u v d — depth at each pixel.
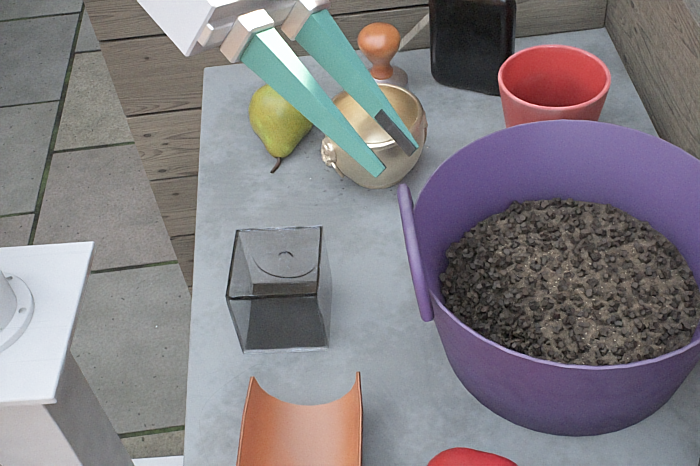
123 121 2.402
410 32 1.057
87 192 2.217
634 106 0.973
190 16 0.478
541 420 0.680
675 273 0.732
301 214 0.883
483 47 0.949
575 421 0.670
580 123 0.760
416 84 1.017
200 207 0.897
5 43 2.683
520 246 0.756
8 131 2.396
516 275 0.736
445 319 0.640
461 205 0.760
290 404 0.720
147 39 1.131
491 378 0.656
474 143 0.747
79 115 2.428
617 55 1.037
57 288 0.996
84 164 2.289
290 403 0.721
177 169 1.294
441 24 0.948
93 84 2.522
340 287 0.817
